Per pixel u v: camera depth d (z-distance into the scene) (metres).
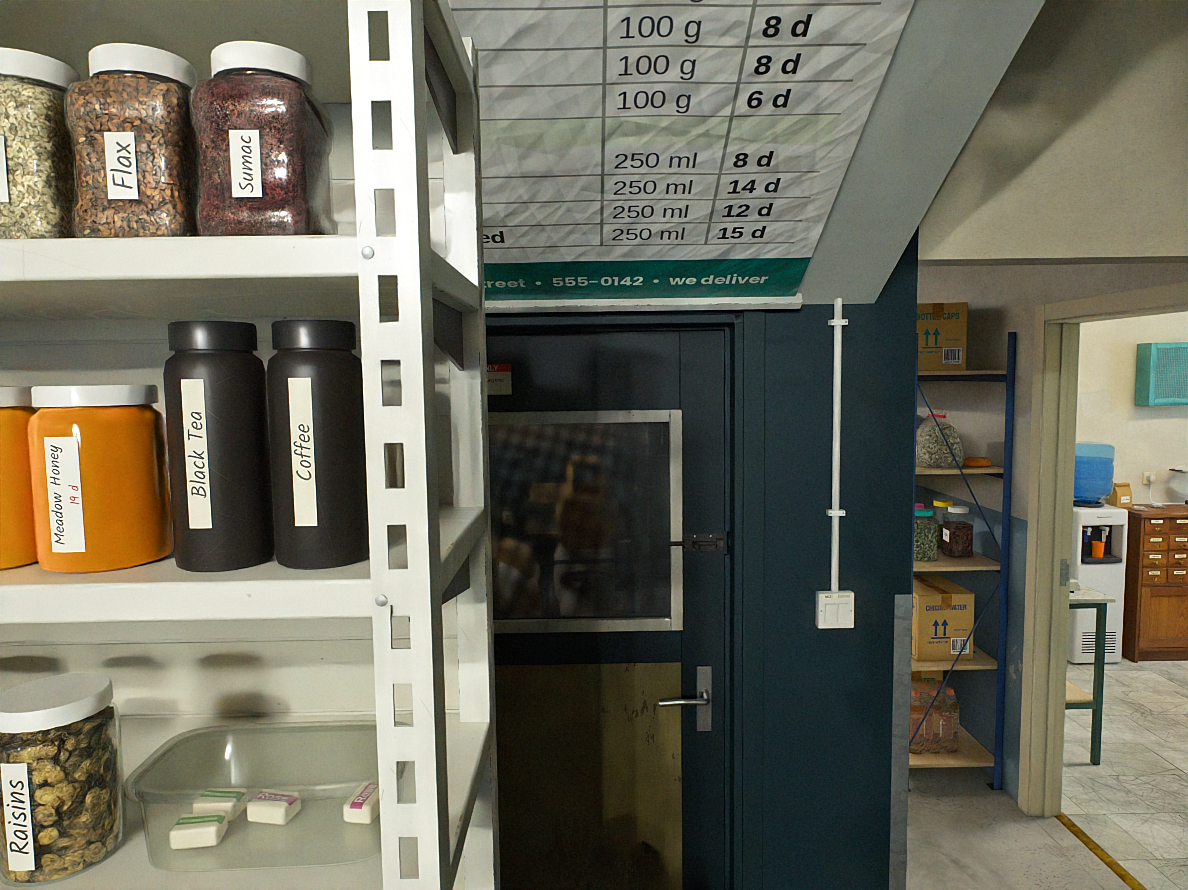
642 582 1.950
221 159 0.474
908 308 1.803
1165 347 4.833
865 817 1.909
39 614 0.474
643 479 1.928
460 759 0.682
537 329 1.856
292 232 0.477
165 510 0.532
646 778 1.982
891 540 1.850
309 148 0.492
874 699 1.884
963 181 1.779
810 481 1.836
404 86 0.445
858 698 1.883
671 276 1.674
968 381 3.627
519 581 1.947
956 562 3.371
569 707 1.964
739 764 1.890
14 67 0.477
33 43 0.590
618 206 1.473
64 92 0.505
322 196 0.515
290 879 0.522
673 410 1.888
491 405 1.889
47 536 0.492
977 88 1.259
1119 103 1.768
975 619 3.595
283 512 0.498
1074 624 4.756
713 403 1.893
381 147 0.733
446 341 0.639
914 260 1.794
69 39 0.584
